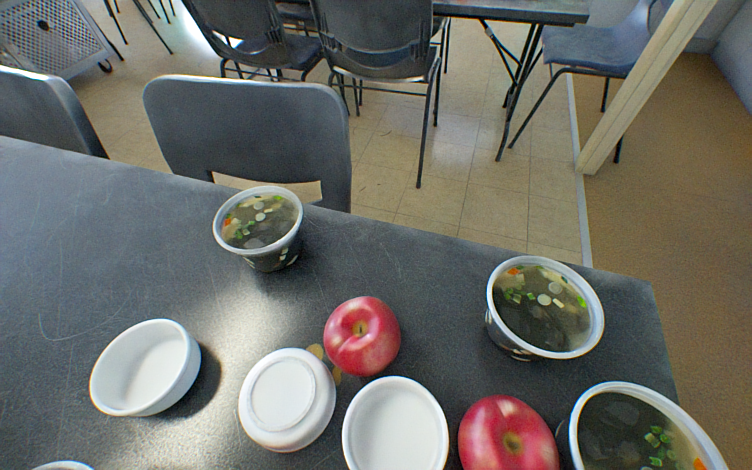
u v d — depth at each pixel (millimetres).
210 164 750
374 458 310
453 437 326
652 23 2278
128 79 2356
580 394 346
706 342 1093
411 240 478
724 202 1472
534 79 2193
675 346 1087
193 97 652
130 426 340
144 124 1992
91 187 569
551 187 1561
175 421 341
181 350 379
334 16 1136
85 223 517
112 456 324
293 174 739
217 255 471
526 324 331
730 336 1103
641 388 278
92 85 2315
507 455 255
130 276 454
